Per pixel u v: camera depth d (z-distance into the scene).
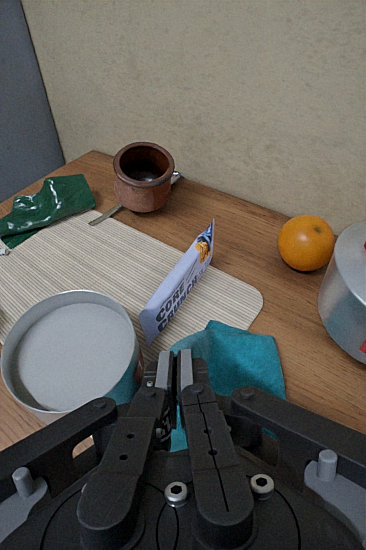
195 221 0.476
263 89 0.376
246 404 0.104
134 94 0.518
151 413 0.105
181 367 0.139
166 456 0.085
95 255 0.436
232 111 0.426
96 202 0.534
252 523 0.057
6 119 0.625
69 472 0.094
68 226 0.488
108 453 0.080
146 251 0.434
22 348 0.290
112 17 0.440
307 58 0.318
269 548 0.054
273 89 0.368
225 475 0.065
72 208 0.488
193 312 0.357
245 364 0.297
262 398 0.106
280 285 0.377
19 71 0.598
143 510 0.066
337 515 0.064
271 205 0.484
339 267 0.229
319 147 0.377
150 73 0.469
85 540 0.057
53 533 0.061
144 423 0.092
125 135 0.599
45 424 0.277
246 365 0.296
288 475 0.090
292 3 0.291
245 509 0.056
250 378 0.286
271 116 0.393
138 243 0.447
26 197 0.522
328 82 0.320
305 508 0.061
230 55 0.373
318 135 0.368
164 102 0.491
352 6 0.262
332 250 0.355
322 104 0.340
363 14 0.260
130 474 0.071
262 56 0.349
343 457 0.073
